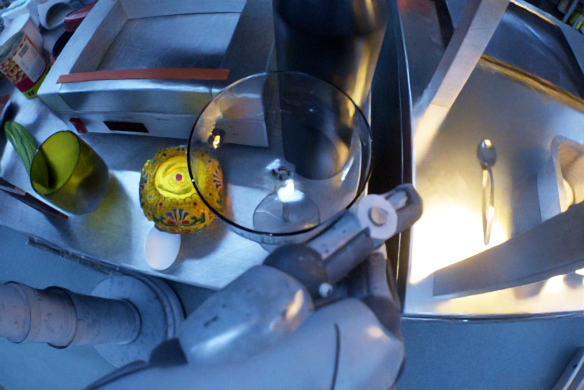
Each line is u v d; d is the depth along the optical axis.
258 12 0.301
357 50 0.169
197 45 0.343
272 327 0.050
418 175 0.339
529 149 0.345
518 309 0.276
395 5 0.461
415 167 0.343
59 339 0.566
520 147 0.347
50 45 0.477
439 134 0.357
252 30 0.290
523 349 0.946
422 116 0.367
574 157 0.285
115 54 0.352
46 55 0.466
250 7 0.305
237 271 0.314
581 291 0.268
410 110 0.371
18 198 0.294
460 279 0.238
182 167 0.299
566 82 0.387
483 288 0.200
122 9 0.357
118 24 0.360
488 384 0.917
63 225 0.339
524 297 0.280
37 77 0.401
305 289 0.058
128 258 0.322
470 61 0.286
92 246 0.328
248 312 0.051
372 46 0.172
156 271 0.316
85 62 0.318
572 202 0.299
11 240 1.233
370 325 0.053
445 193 0.330
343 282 0.097
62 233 0.336
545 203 0.298
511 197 0.323
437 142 0.353
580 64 0.415
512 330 0.986
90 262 0.480
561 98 0.378
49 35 0.493
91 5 0.456
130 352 0.914
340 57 0.173
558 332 0.940
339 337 0.050
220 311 0.052
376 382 0.050
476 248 0.306
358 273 0.073
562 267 0.115
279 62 0.209
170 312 0.993
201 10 0.361
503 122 0.361
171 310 1.006
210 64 0.330
